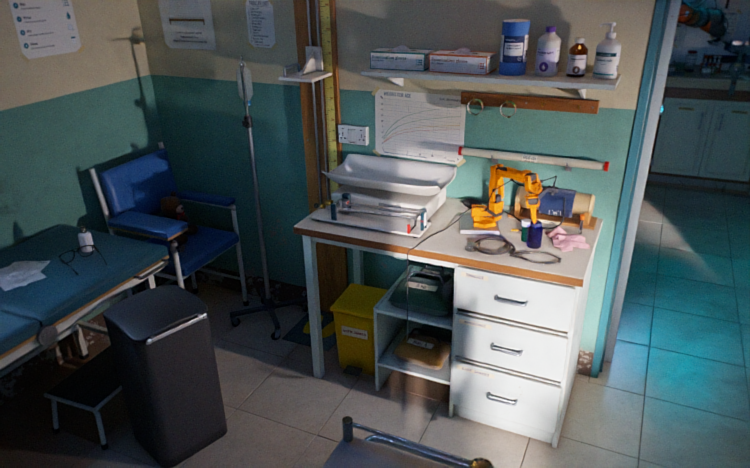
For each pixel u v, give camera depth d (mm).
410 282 2539
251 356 3031
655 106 2364
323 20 2639
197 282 3728
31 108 2643
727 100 4555
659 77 2318
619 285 2725
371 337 2756
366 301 2805
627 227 2518
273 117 2990
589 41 2246
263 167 3147
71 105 2818
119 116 3076
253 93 2982
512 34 2214
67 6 2714
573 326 2173
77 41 2789
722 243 4025
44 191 2767
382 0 2514
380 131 2767
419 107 2637
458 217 2540
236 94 3029
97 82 2924
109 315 2247
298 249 3277
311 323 2732
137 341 2119
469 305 2308
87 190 2977
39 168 2725
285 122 2972
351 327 2775
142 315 2211
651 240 4091
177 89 3178
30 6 2562
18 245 2640
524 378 2346
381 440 1374
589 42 2248
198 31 2967
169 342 2198
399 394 2745
